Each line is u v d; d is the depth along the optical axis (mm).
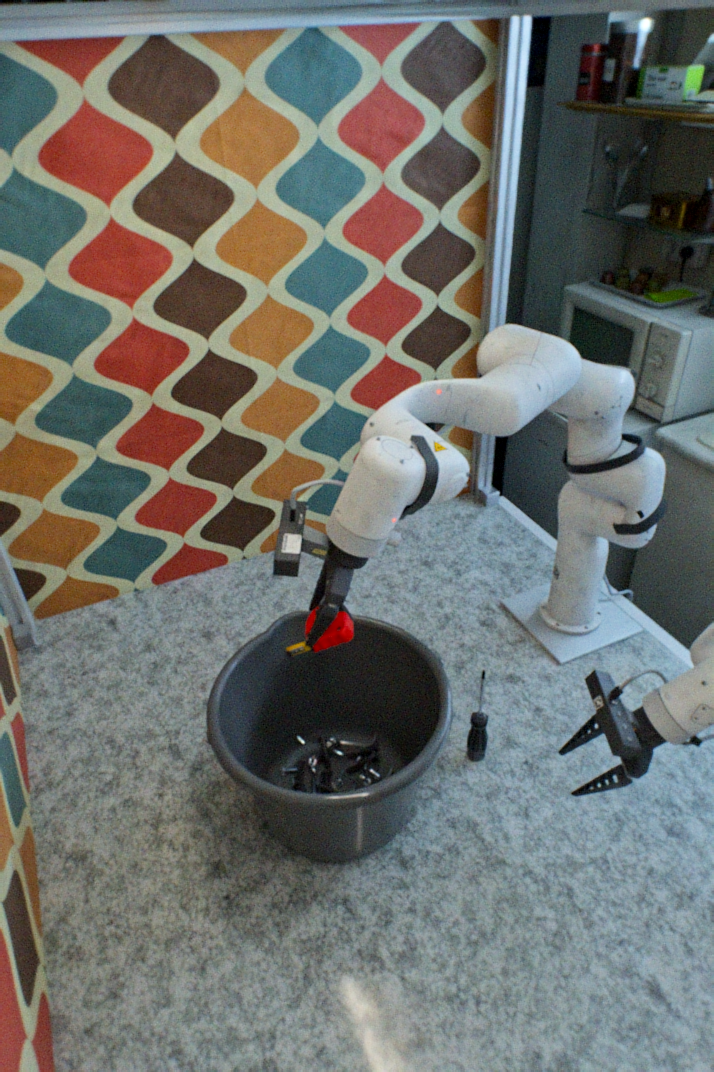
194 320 1327
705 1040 853
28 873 1008
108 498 1441
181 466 1473
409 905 998
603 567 1346
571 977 915
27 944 898
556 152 2355
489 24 1273
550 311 2604
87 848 1087
